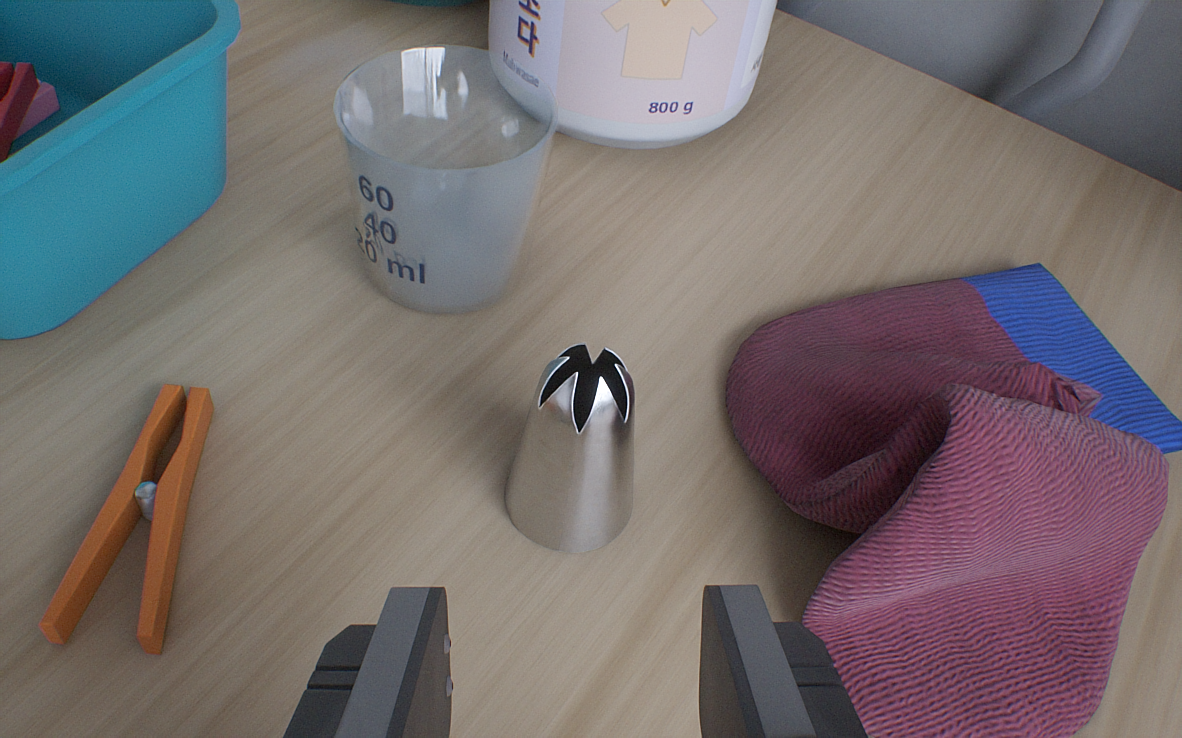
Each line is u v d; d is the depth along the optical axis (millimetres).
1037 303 325
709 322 316
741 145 380
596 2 321
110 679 221
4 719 212
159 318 292
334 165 346
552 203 345
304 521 254
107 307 293
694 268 332
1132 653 254
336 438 272
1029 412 229
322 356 290
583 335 306
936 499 220
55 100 341
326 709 109
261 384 281
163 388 264
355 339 295
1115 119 456
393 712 102
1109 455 239
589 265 327
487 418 282
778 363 292
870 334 307
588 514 247
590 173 358
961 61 483
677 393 295
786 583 257
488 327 304
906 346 305
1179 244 373
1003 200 377
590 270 325
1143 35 427
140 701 219
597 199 349
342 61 388
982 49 473
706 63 341
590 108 351
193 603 236
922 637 241
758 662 111
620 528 260
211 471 260
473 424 280
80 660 223
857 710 231
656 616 247
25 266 256
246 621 234
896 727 228
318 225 326
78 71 339
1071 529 233
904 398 268
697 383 299
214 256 311
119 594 235
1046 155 401
